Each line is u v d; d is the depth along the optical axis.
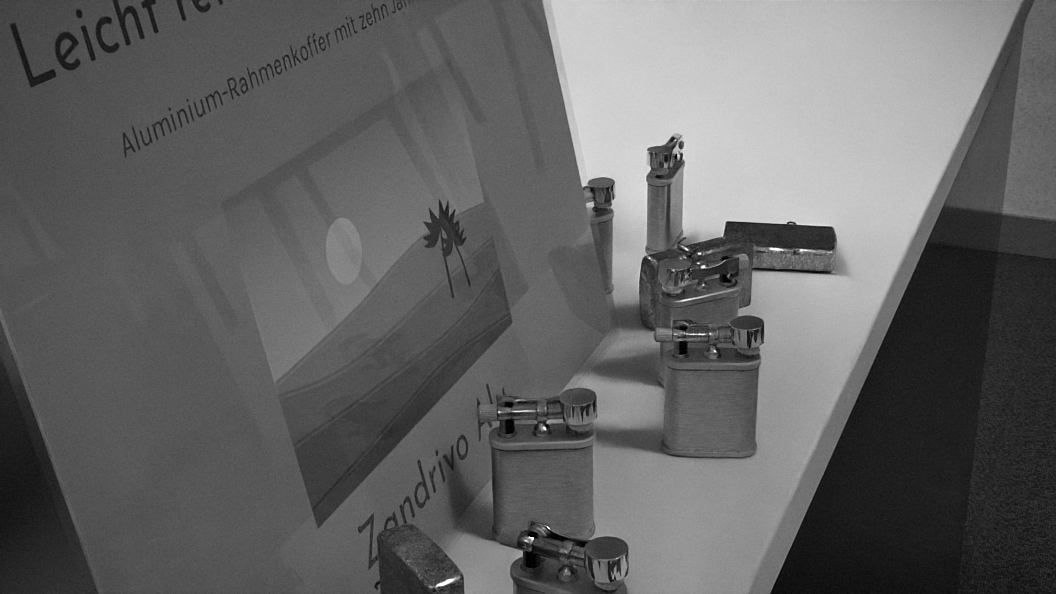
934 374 1.090
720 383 0.609
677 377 0.609
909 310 0.904
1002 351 2.681
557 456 0.555
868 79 1.084
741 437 0.618
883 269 0.788
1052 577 2.078
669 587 0.544
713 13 1.255
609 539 0.470
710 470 0.614
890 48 1.153
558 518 0.566
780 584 0.634
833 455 0.716
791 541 0.609
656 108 1.034
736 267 0.665
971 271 1.246
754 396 0.613
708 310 0.666
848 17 1.236
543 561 0.484
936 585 1.371
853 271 0.787
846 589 0.824
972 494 2.268
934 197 0.887
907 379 0.944
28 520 0.591
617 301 0.759
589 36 1.200
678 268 0.652
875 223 0.844
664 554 0.562
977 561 2.114
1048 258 3.039
